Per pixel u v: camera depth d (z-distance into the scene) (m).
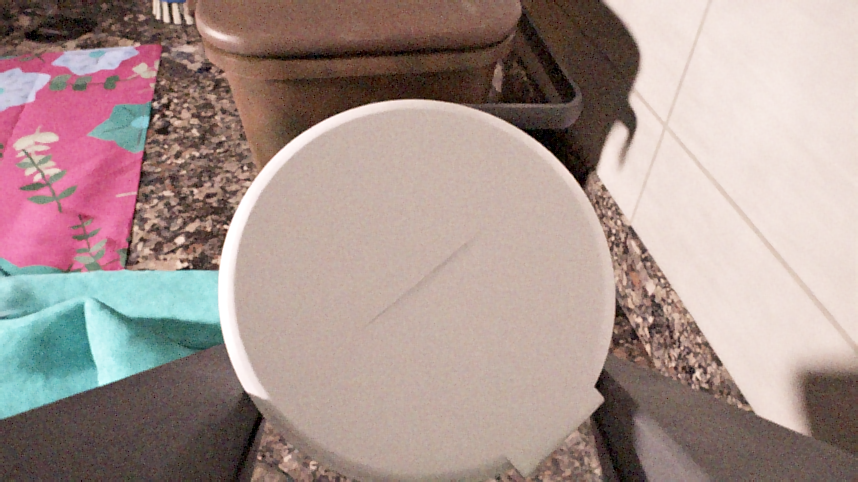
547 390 0.078
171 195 0.445
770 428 0.073
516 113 0.325
